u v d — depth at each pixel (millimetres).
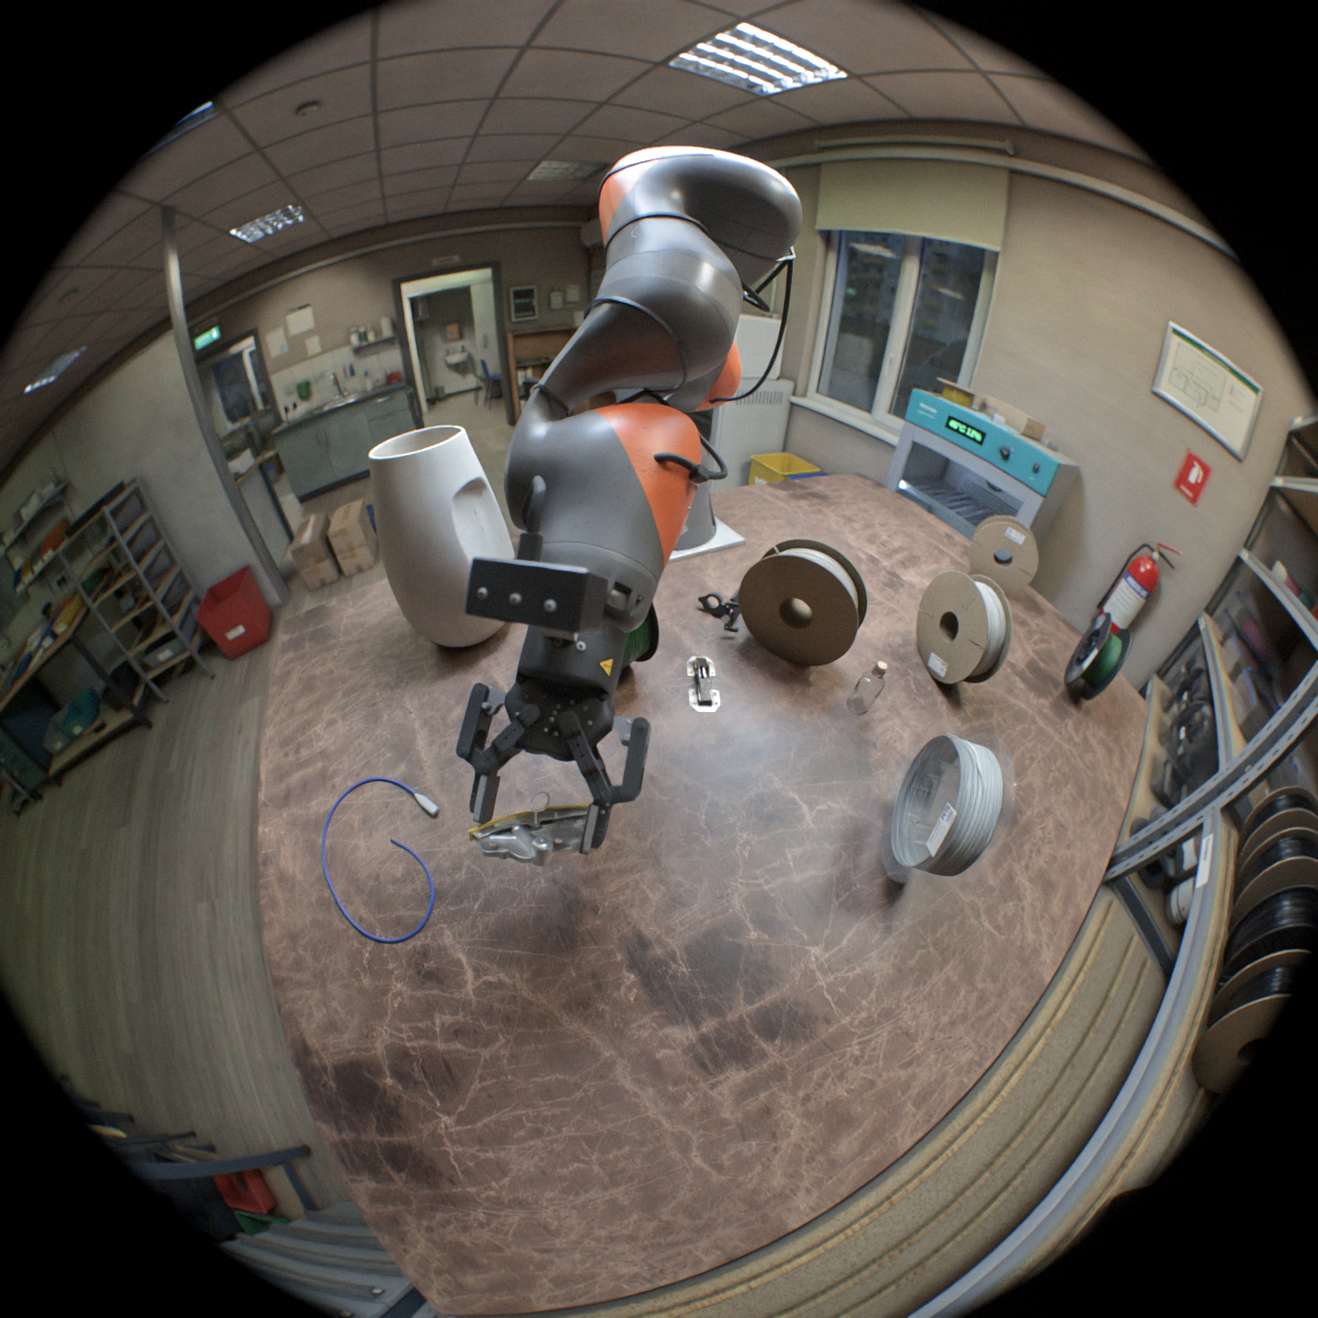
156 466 1071
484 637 670
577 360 280
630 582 284
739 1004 349
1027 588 916
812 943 391
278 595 2098
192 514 1406
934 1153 215
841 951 381
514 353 3838
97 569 998
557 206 2652
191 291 1099
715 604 778
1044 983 292
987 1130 211
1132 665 983
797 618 650
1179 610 716
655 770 546
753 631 690
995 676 672
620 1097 278
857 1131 226
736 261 324
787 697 632
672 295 243
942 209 756
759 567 603
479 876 439
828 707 619
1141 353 456
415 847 454
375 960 350
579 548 271
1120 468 791
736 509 1054
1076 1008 301
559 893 433
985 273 870
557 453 277
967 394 998
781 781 535
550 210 2666
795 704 623
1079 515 1051
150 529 1238
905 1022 310
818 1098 264
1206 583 565
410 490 455
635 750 281
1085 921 406
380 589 809
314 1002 294
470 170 1404
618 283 250
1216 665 392
